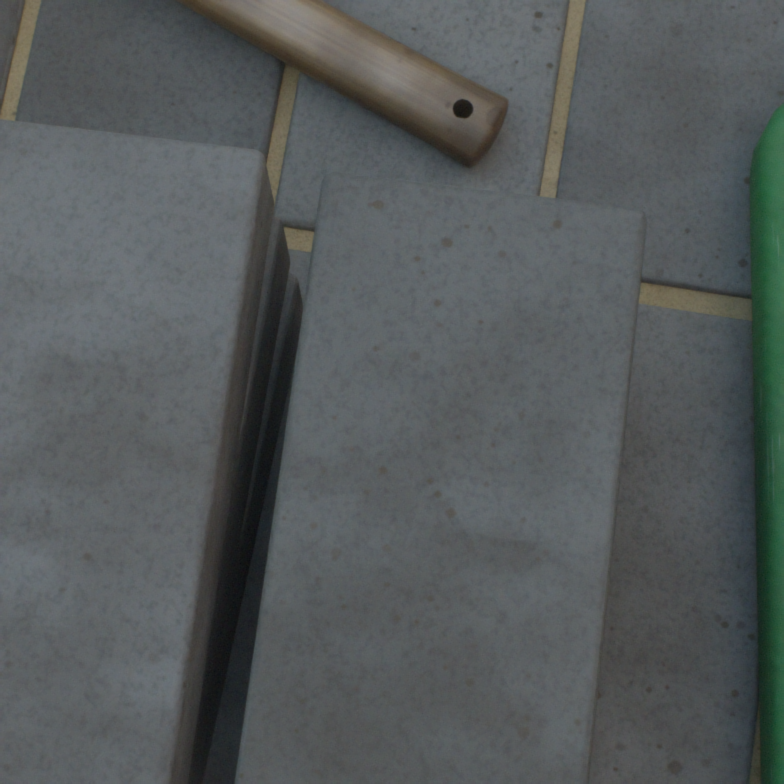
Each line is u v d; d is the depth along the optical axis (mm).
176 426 586
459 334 591
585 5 780
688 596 723
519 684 567
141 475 583
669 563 726
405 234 599
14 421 587
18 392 589
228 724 714
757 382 723
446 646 570
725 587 724
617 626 721
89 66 774
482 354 590
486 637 571
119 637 572
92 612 574
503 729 565
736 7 776
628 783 708
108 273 597
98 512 580
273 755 564
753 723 713
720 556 726
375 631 571
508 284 595
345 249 598
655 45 773
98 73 773
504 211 600
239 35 758
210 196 602
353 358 590
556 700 566
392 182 603
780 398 704
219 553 616
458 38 774
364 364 590
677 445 736
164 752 565
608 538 577
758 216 729
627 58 771
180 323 593
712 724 712
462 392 587
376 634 571
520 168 762
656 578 725
